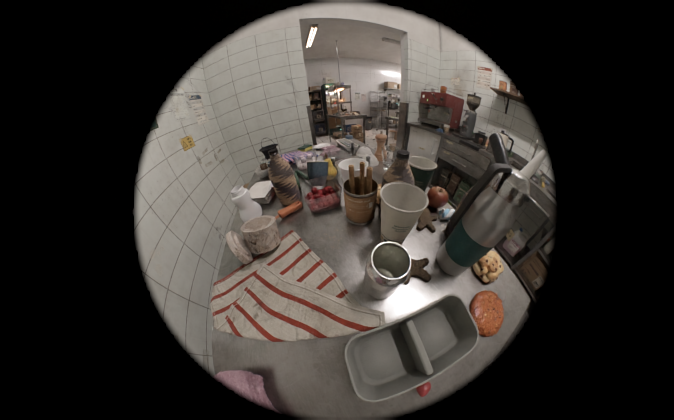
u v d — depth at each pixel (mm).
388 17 603
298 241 336
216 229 839
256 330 175
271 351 156
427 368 99
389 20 637
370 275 170
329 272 273
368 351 158
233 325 176
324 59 3181
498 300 155
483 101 881
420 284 236
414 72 1172
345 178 395
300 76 983
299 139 1437
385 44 2136
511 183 98
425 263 257
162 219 361
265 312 205
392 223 240
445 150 1247
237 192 322
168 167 414
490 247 149
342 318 202
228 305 209
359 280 258
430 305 166
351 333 179
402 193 276
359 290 243
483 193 150
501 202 118
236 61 632
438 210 381
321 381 124
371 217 359
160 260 296
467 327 134
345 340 177
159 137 303
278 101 1085
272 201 474
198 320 380
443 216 336
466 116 977
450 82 1140
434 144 1397
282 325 191
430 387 85
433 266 259
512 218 112
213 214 839
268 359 144
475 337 110
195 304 417
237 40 467
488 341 113
